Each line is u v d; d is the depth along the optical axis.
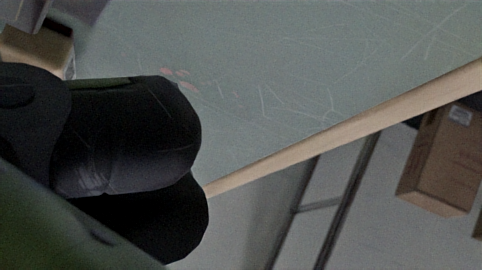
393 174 2.646
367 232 2.613
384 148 2.649
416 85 0.296
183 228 0.142
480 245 2.673
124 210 0.140
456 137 2.298
